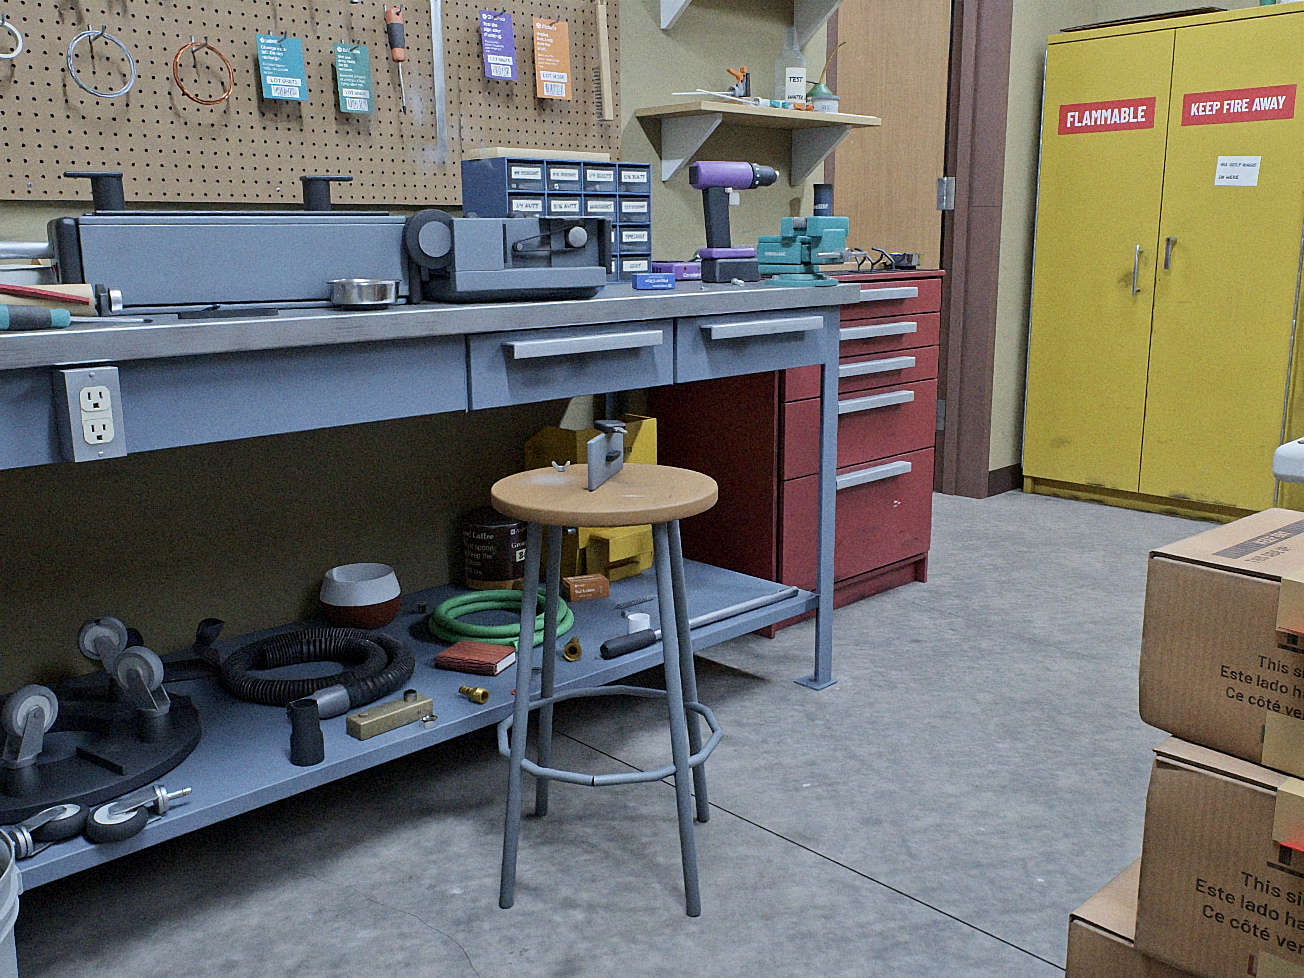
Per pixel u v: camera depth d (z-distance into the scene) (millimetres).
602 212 2494
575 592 2548
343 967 1613
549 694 1953
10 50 1963
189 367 1514
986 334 4242
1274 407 3757
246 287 1698
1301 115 3577
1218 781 1004
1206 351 3883
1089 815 2011
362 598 2345
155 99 2110
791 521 2846
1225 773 1003
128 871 1862
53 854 1528
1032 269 4279
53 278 1765
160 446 1503
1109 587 3284
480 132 2593
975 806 2046
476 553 2613
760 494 2842
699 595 2587
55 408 1410
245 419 1577
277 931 1698
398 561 2636
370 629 2384
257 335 1540
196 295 1667
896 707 2472
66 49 1998
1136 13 4341
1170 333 3959
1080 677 2628
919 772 2175
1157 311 3979
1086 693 2538
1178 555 1044
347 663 2196
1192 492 3986
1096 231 4090
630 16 2873
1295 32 3555
